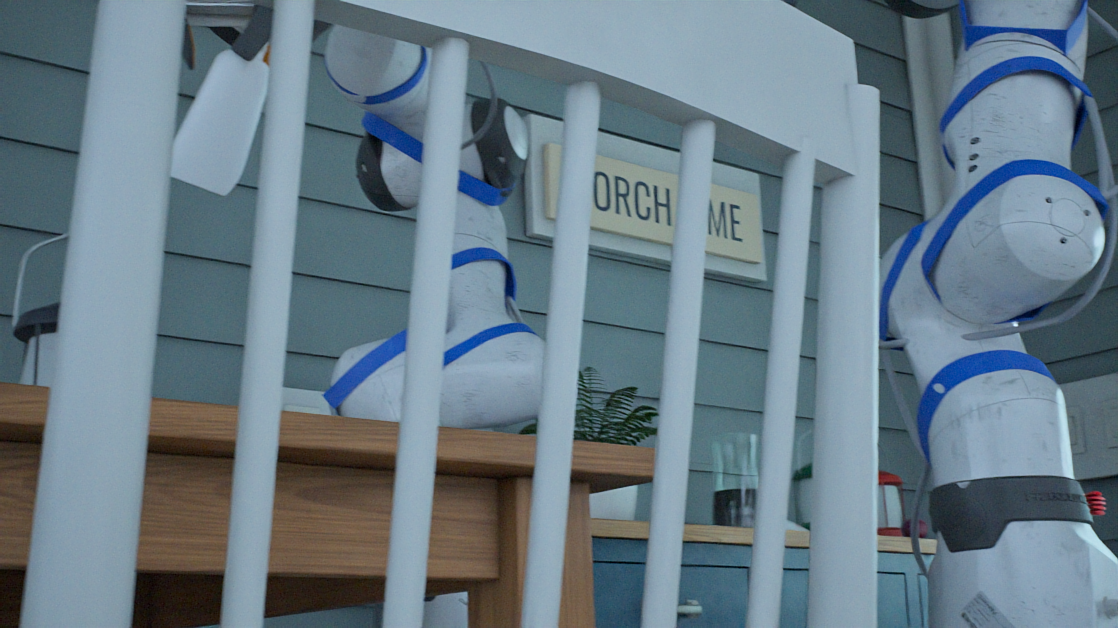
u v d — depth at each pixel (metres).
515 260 3.009
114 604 0.441
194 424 0.893
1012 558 1.122
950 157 1.292
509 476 1.084
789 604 2.589
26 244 2.384
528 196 3.045
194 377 2.508
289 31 0.500
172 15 0.475
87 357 0.447
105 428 0.445
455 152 0.543
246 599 0.478
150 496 0.921
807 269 3.567
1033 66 1.235
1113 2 3.644
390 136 1.753
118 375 0.449
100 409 0.445
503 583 1.066
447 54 0.544
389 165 1.777
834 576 0.673
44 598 0.434
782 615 2.573
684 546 2.469
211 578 1.509
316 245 2.719
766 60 0.667
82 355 0.447
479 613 1.085
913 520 1.293
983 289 1.169
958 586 1.143
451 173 0.540
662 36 0.611
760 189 3.532
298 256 2.687
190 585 1.547
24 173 2.408
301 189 2.723
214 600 1.496
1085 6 1.281
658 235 3.204
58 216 2.422
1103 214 1.163
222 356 2.554
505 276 1.760
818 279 3.581
